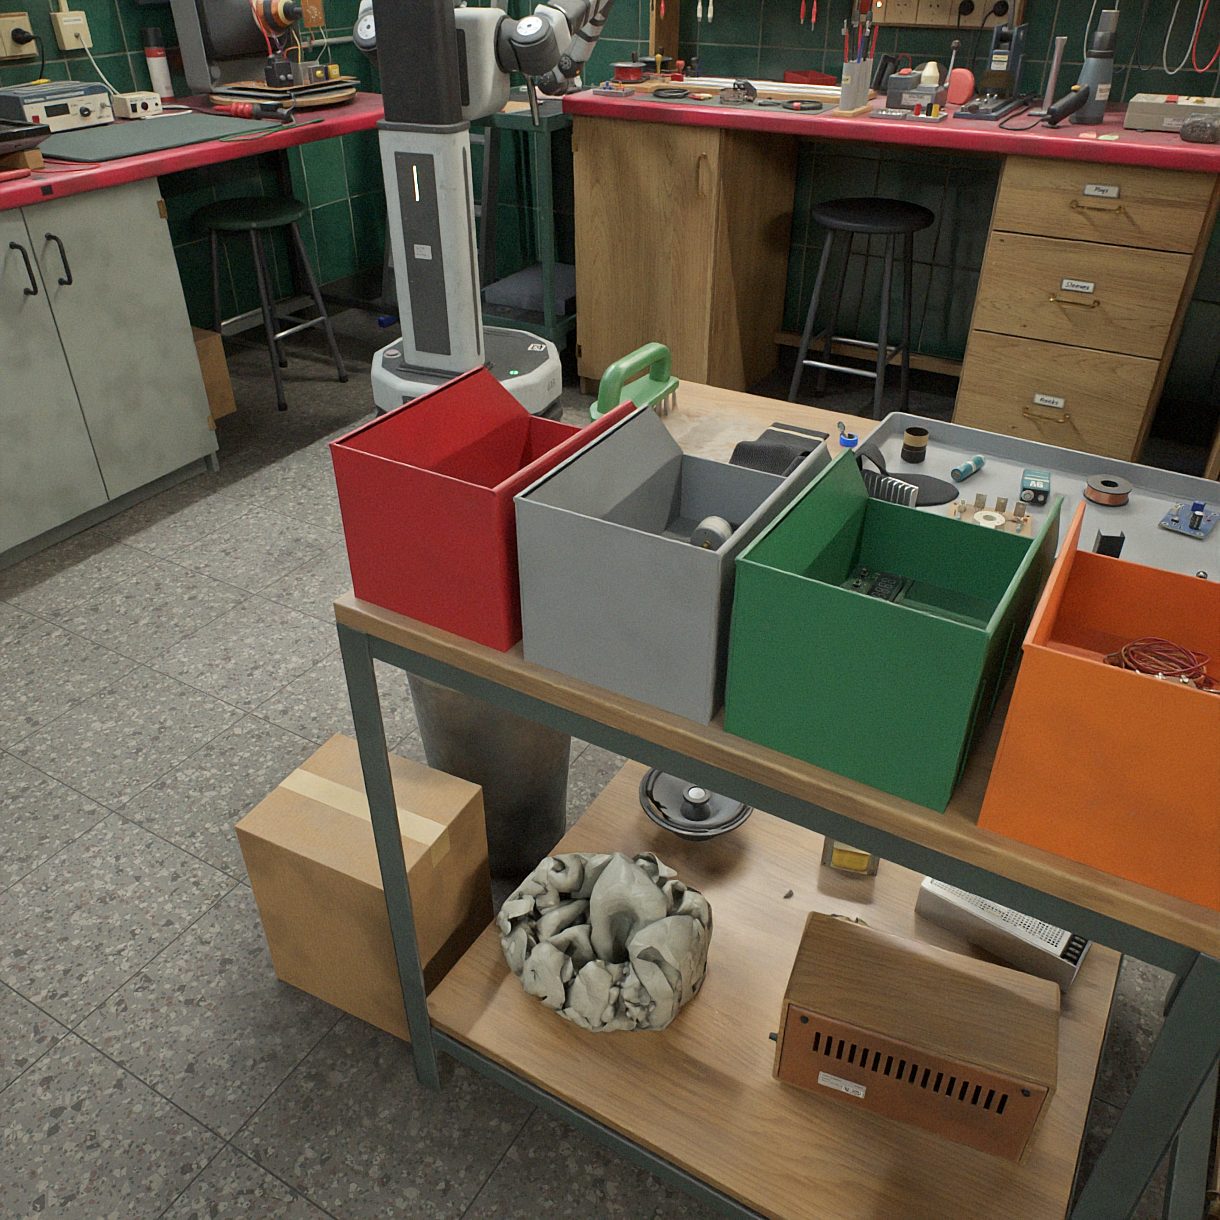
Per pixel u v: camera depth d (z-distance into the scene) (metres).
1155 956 0.655
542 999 1.210
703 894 1.396
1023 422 2.574
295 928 1.360
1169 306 2.288
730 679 0.743
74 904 1.573
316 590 2.306
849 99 2.436
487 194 3.423
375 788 1.036
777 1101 1.152
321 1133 1.275
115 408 2.464
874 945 1.139
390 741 1.882
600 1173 1.233
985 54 2.727
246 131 2.577
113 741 1.885
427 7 2.251
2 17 2.601
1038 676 0.613
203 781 1.797
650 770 1.516
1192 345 2.805
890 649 0.659
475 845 1.381
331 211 3.750
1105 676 0.592
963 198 2.922
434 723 1.450
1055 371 2.477
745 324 3.103
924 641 0.642
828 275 3.228
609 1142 1.150
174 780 1.799
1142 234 2.249
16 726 1.921
